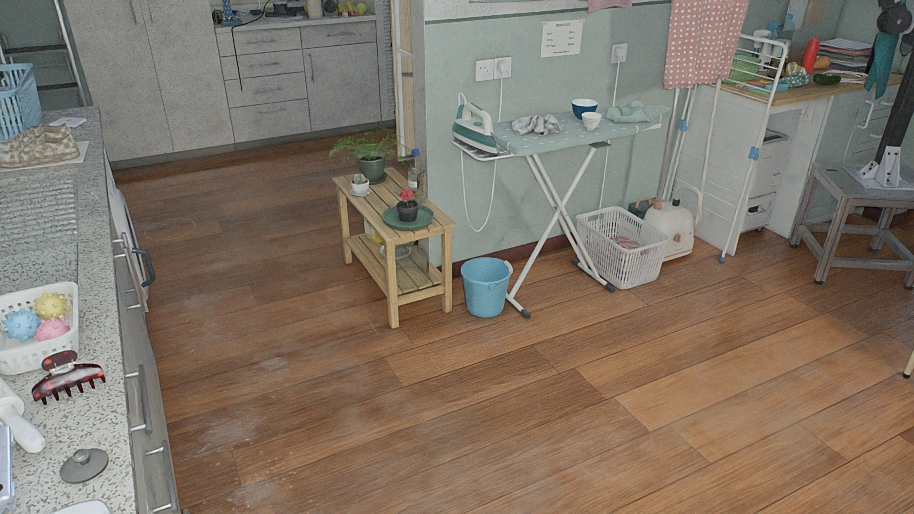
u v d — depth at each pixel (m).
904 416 2.301
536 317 2.826
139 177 4.178
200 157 4.492
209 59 4.189
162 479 1.547
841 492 2.009
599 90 3.024
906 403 2.360
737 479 2.052
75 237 1.720
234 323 2.779
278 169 4.305
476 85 2.708
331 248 3.361
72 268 1.720
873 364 2.554
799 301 2.943
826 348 2.642
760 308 2.893
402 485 2.027
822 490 2.016
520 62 2.757
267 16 4.383
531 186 3.095
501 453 2.143
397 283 2.785
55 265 1.698
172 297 2.954
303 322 2.787
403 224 2.605
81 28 3.793
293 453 2.140
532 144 2.426
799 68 3.168
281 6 4.387
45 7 4.124
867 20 3.455
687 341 2.679
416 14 2.519
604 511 1.945
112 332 1.224
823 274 3.042
